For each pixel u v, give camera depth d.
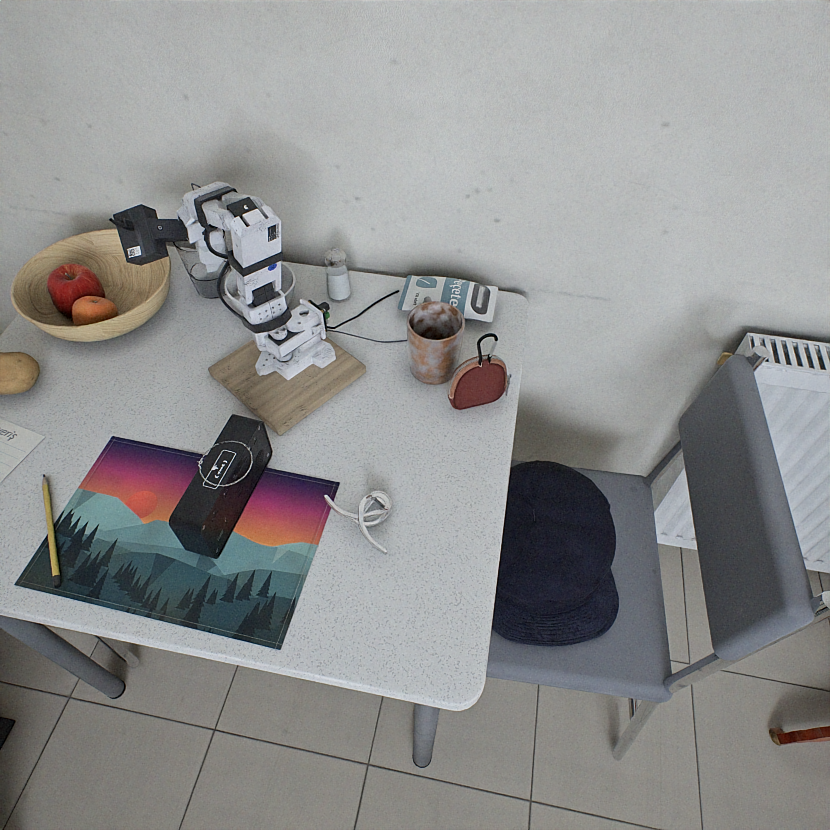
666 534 1.372
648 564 1.004
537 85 0.775
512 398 0.874
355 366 0.889
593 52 0.733
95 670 1.207
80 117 0.937
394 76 0.800
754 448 0.750
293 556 0.721
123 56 0.849
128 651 1.308
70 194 1.059
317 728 1.290
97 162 0.996
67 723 1.291
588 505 0.932
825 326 0.974
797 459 1.086
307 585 0.701
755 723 1.303
